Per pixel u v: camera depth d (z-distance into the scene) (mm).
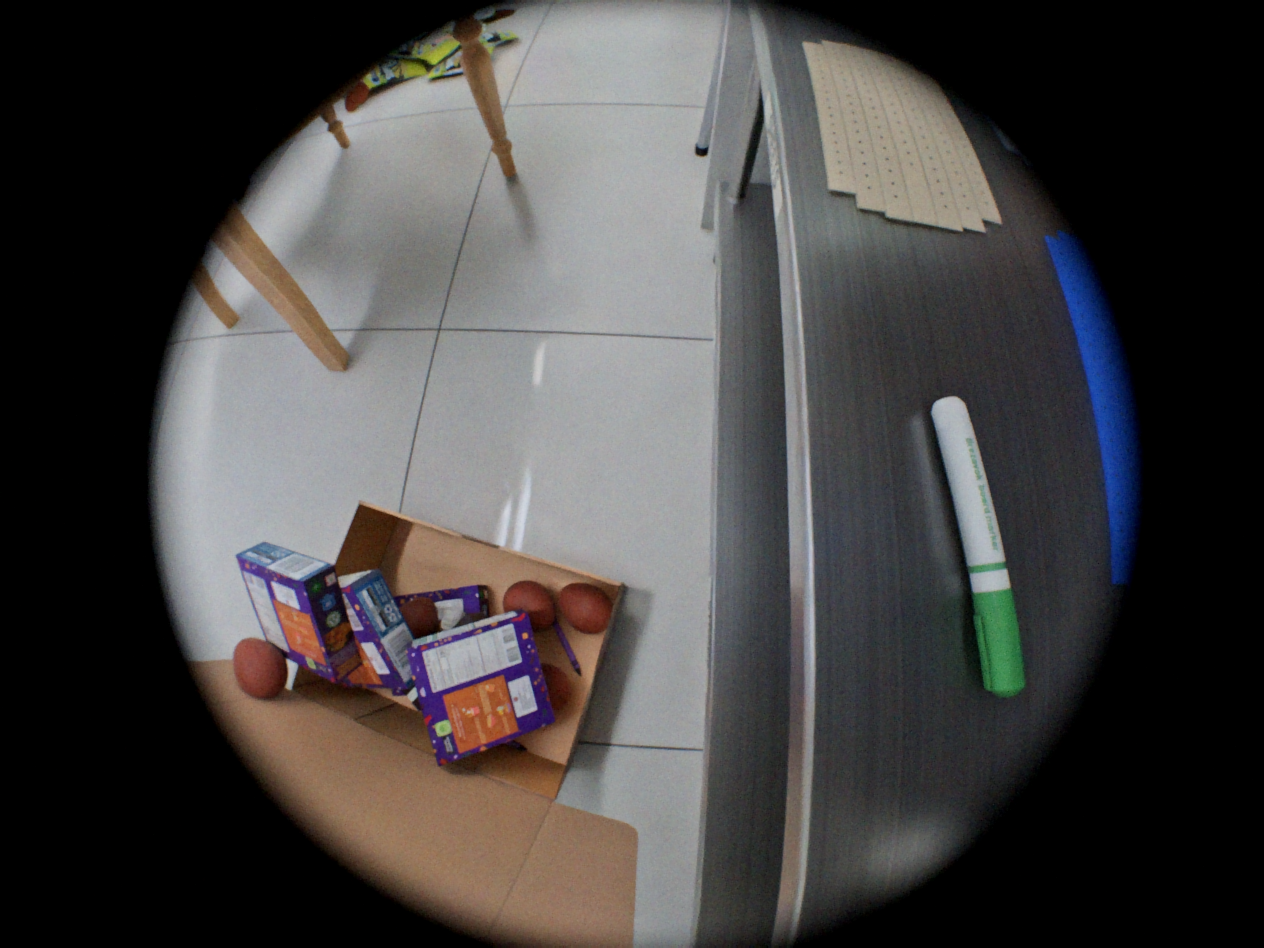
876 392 207
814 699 171
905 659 174
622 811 515
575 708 548
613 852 365
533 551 603
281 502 622
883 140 253
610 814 514
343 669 422
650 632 574
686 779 525
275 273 503
